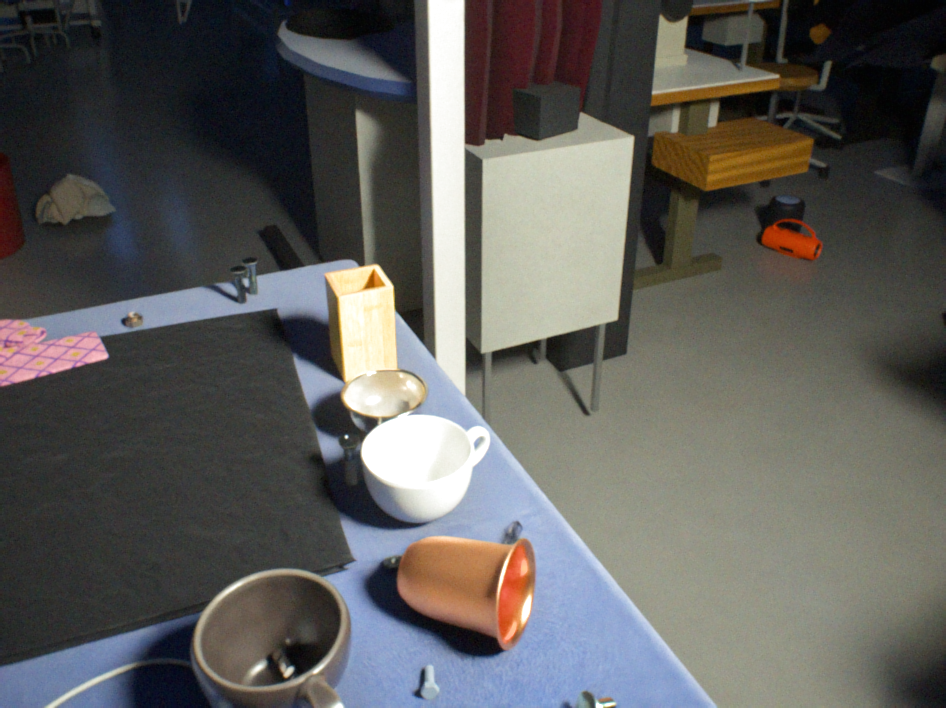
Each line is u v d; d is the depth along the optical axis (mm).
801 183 4161
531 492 808
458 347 1313
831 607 1811
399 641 654
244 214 3818
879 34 719
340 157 2815
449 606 634
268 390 942
